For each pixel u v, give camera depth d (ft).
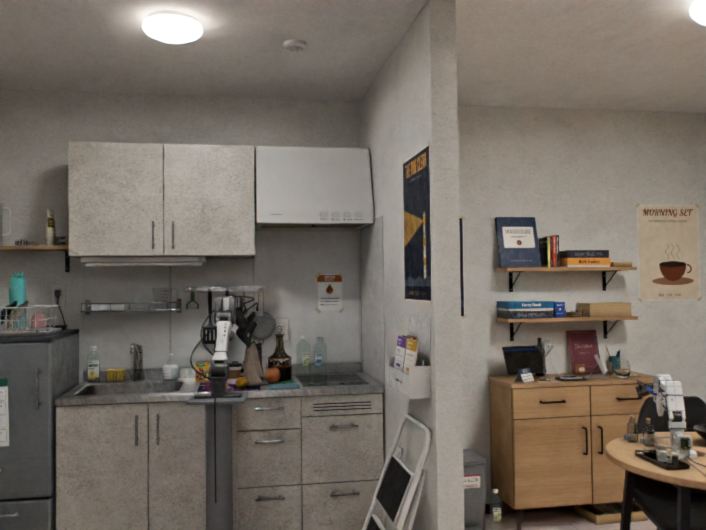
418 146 8.933
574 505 13.260
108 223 11.120
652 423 9.459
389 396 10.707
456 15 8.947
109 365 12.132
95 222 11.086
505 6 8.676
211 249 11.387
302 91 12.361
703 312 14.174
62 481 10.146
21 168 11.999
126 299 12.215
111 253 11.114
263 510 10.631
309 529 10.742
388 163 10.658
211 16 8.880
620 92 12.683
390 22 9.158
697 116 14.286
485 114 13.491
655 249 14.027
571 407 12.365
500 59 10.729
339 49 10.183
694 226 14.193
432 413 8.391
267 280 12.650
